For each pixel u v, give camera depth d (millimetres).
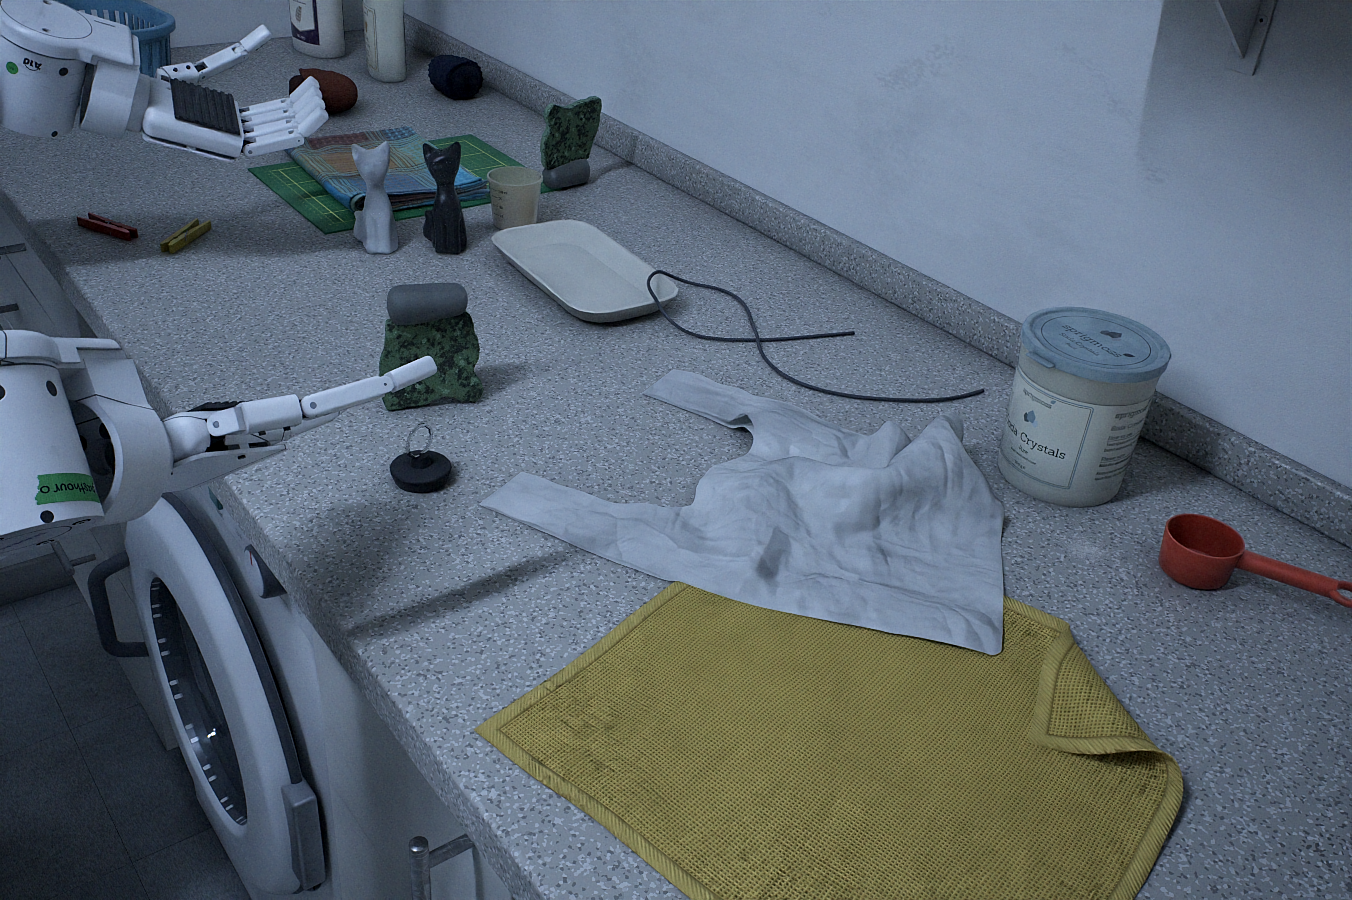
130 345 1088
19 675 1981
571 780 700
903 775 722
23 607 2117
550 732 730
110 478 652
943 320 1227
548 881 642
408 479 922
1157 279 1044
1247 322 990
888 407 1093
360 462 959
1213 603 885
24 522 558
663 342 1167
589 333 1172
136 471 629
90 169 1431
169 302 1163
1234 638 853
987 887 658
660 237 1382
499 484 947
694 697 764
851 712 763
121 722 1911
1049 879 666
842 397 1102
